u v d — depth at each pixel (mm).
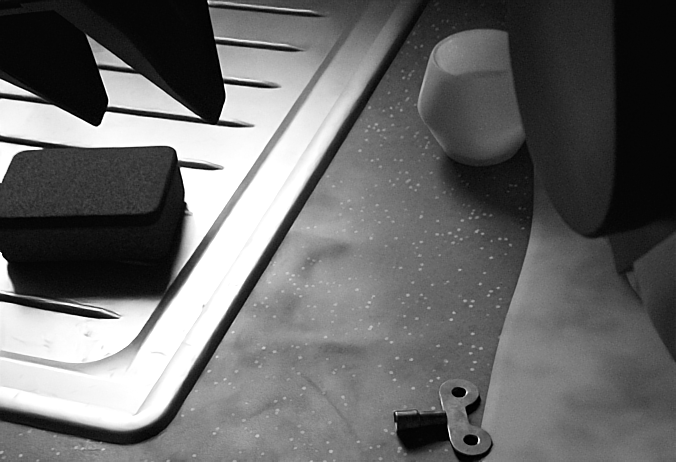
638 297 634
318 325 643
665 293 250
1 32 465
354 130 762
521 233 679
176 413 608
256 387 616
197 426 601
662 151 224
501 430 579
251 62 835
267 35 858
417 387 605
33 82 477
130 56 418
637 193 231
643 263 258
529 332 623
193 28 442
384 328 637
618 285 641
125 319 666
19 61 471
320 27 858
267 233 693
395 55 816
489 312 638
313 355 628
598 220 241
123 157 711
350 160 740
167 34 433
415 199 709
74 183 698
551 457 565
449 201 704
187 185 745
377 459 576
